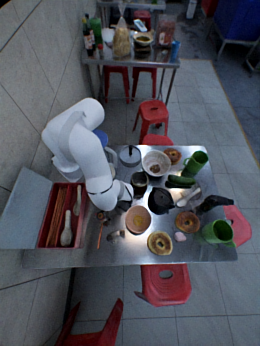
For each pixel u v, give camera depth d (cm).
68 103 104.2
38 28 70.3
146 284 81.1
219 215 69.9
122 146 85.6
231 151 183.7
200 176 79.1
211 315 111.7
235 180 165.2
